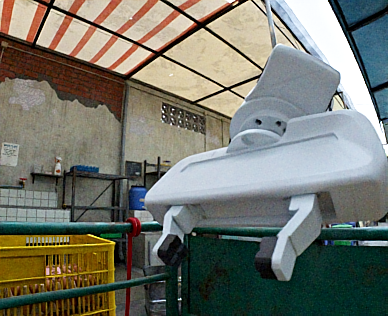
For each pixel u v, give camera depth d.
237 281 0.424
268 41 3.020
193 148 4.926
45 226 0.351
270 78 0.205
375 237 0.275
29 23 2.470
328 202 0.138
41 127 2.911
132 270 3.014
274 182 0.147
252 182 0.159
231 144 0.212
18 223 0.324
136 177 3.833
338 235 0.310
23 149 2.715
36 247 0.576
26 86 2.799
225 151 0.224
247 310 0.399
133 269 3.085
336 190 0.122
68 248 0.644
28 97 2.811
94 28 2.727
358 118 0.144
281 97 0.213
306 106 0.205
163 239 0.171
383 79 3.636
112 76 3.782
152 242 3.226
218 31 2.918
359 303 0.277
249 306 0.398
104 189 3.472
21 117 2.729
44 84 2.980
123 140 3.709
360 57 3.097
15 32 2.594
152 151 4.193
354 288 0.286
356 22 2.470
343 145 0.140
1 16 2.281
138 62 3.549
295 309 0.339
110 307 0.702
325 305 0.309
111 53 3.248
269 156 0.177
